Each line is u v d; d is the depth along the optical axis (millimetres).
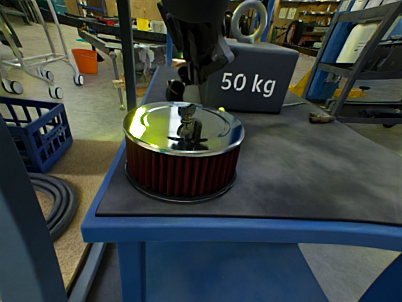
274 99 571
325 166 387
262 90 556
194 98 648
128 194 277
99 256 628
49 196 760
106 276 784
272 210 279
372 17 1572
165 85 733
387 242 287
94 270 598
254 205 283
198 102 621
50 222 648
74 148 1038
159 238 259
